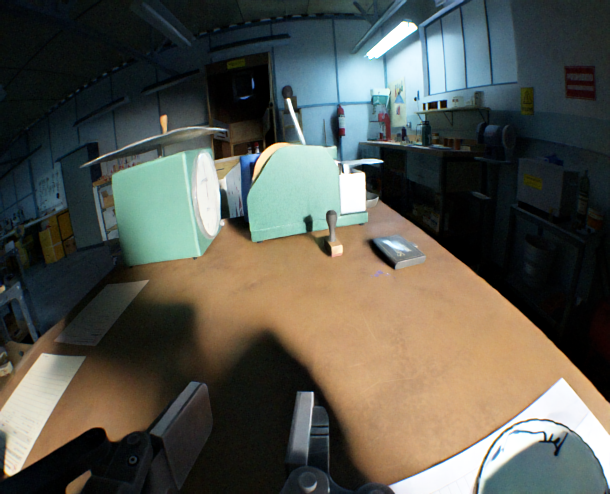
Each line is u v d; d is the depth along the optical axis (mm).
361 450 183
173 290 456
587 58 724
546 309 1106
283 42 3112
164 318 375
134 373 267
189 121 4257
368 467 169
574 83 909
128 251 555
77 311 397
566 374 165
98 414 203
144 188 516
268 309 380
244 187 763
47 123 3655
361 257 498
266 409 229
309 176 598
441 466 152
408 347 276
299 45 4088
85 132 3946
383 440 187
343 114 4349
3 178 3324
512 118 1669
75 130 3881
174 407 83
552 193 1009
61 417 183
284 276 466
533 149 1482
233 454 188
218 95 4158
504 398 182
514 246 1854
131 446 58
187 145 4374
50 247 3779
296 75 4240
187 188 526
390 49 3955
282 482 166
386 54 4159
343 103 4433
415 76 3312
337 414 217
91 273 3069
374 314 340
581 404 127
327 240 541
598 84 692
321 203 621
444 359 248
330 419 214
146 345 316
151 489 58
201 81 4082
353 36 4105
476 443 158
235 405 234
